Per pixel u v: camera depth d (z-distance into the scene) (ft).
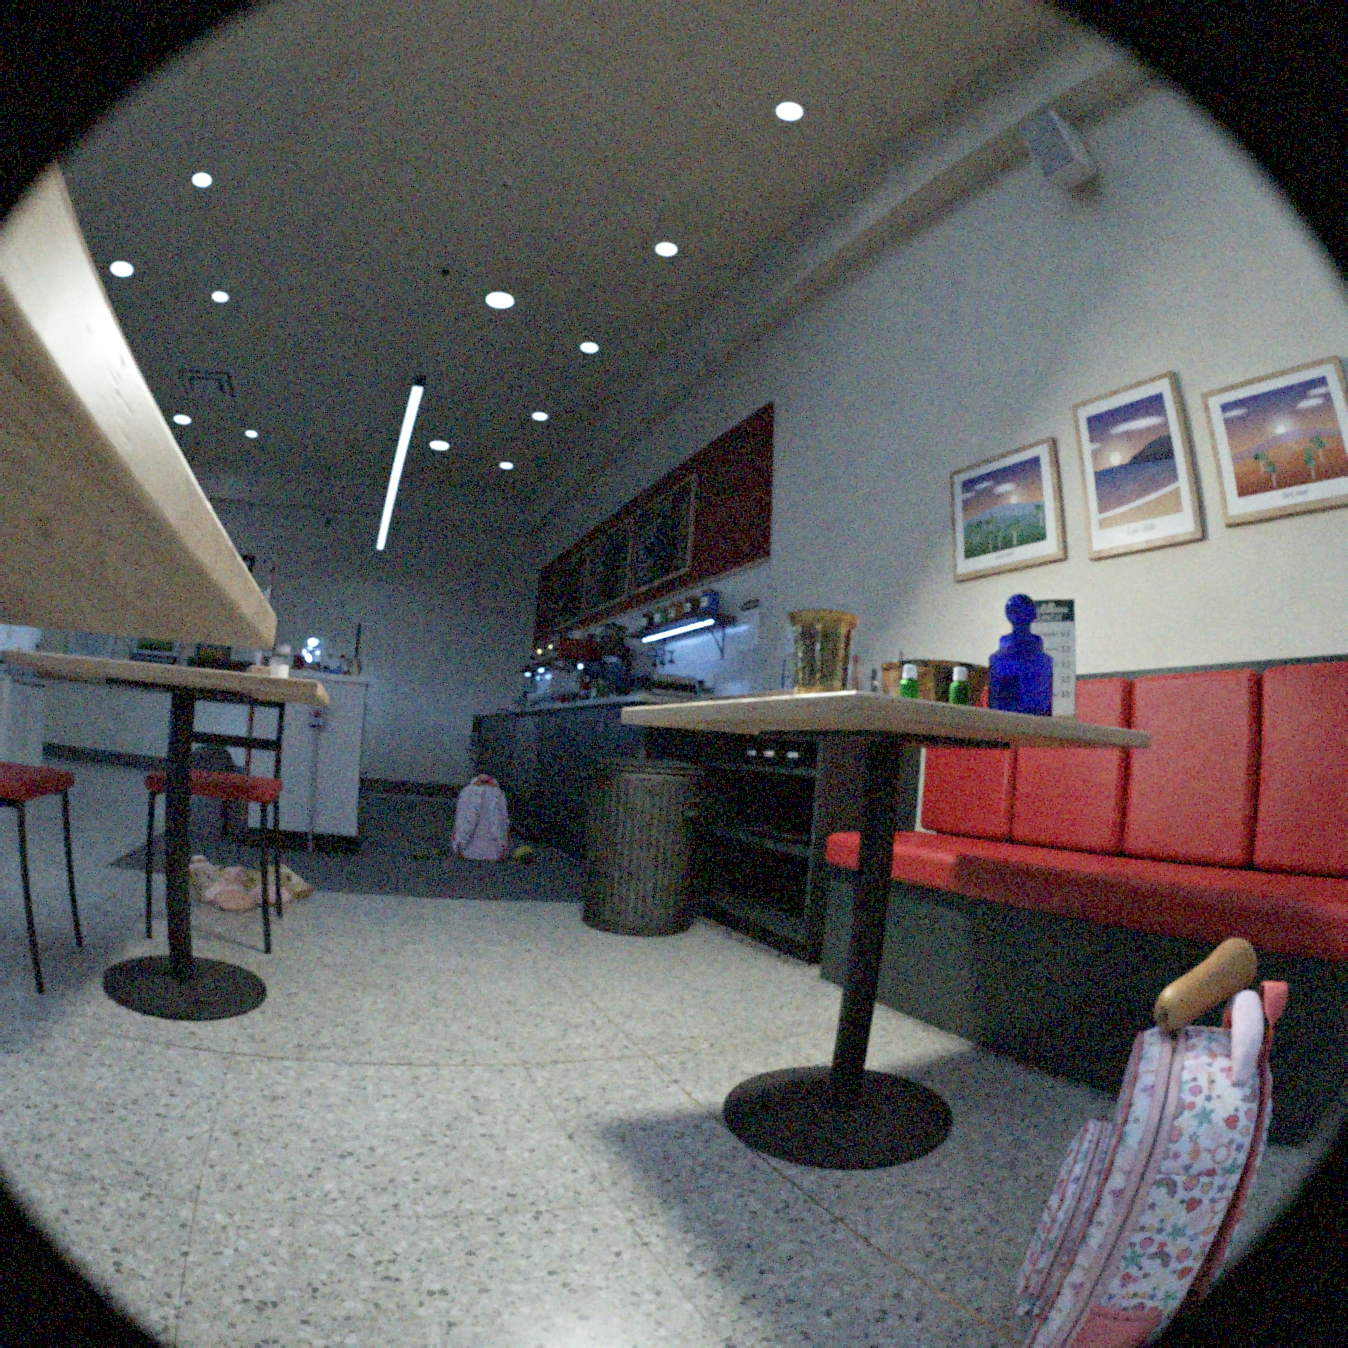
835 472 10.058
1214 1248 1.151
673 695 11.401
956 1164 3.135
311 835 11.412
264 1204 2.274
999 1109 3.751
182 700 4.587
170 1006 3.996
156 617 1.162
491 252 11.701
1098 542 5.837
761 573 11.719
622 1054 4.812
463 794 12.899
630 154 8.944
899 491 8.743
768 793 10.231
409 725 25.163
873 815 3.946
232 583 1.003
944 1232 2.492
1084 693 5.636
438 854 12.618
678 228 10.891
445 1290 2.018
